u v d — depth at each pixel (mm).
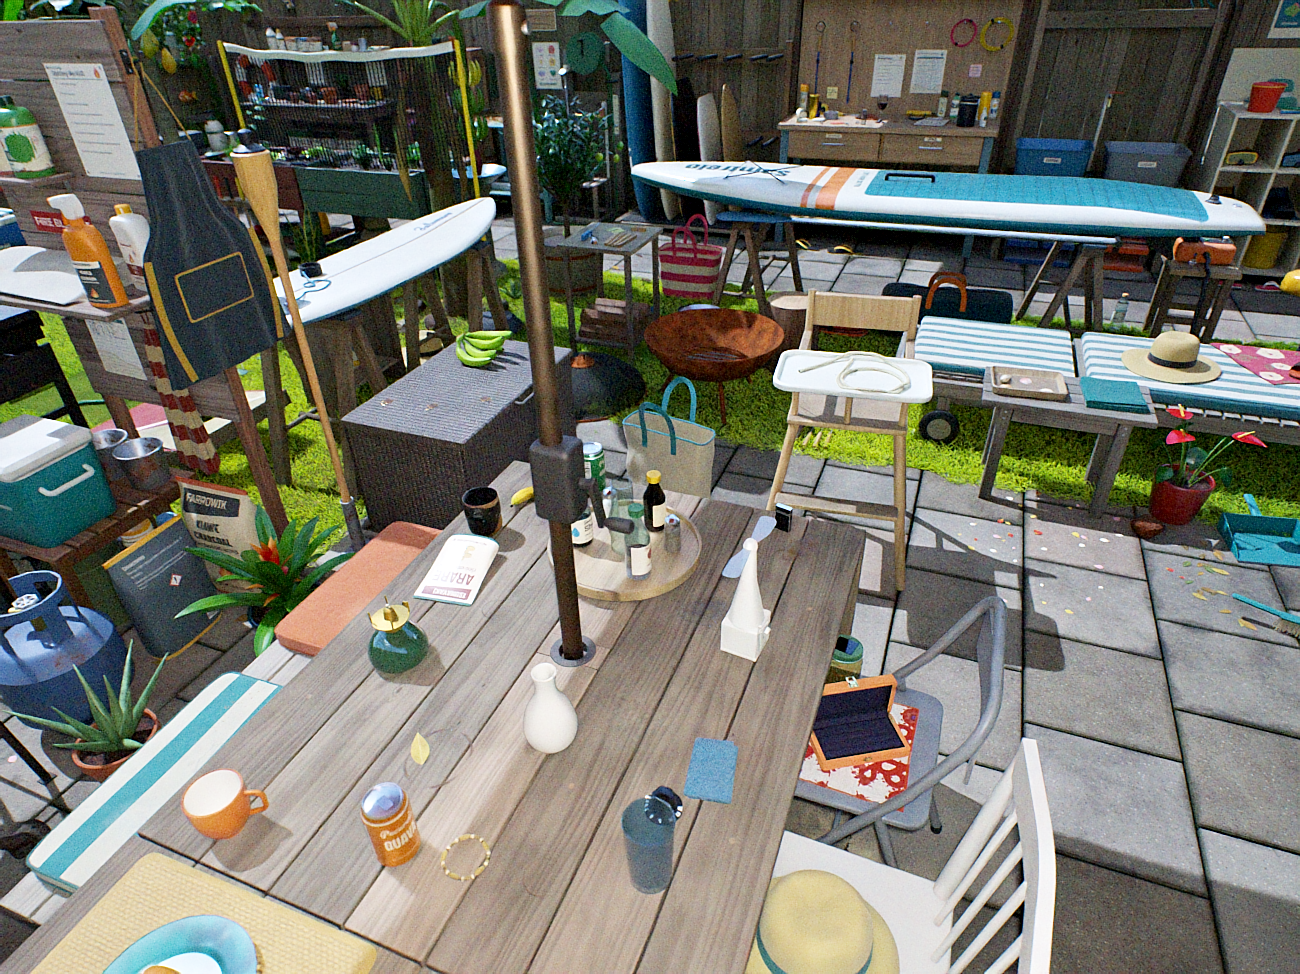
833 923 1209
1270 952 1711
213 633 2646
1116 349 3471
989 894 1152
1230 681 2350
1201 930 1754
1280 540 2899
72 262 2071
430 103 4226
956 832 1967
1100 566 2807
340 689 1435
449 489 2754
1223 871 1865
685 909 1081
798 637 1513
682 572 1624
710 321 4054
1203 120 5273
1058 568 2806
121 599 2403
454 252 3506
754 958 1256
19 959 1051
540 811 1214
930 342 3592
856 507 2603
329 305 2910
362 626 1573
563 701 1271
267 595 2429
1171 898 1815
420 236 3657
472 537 1733
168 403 2537
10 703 2170
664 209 6523
